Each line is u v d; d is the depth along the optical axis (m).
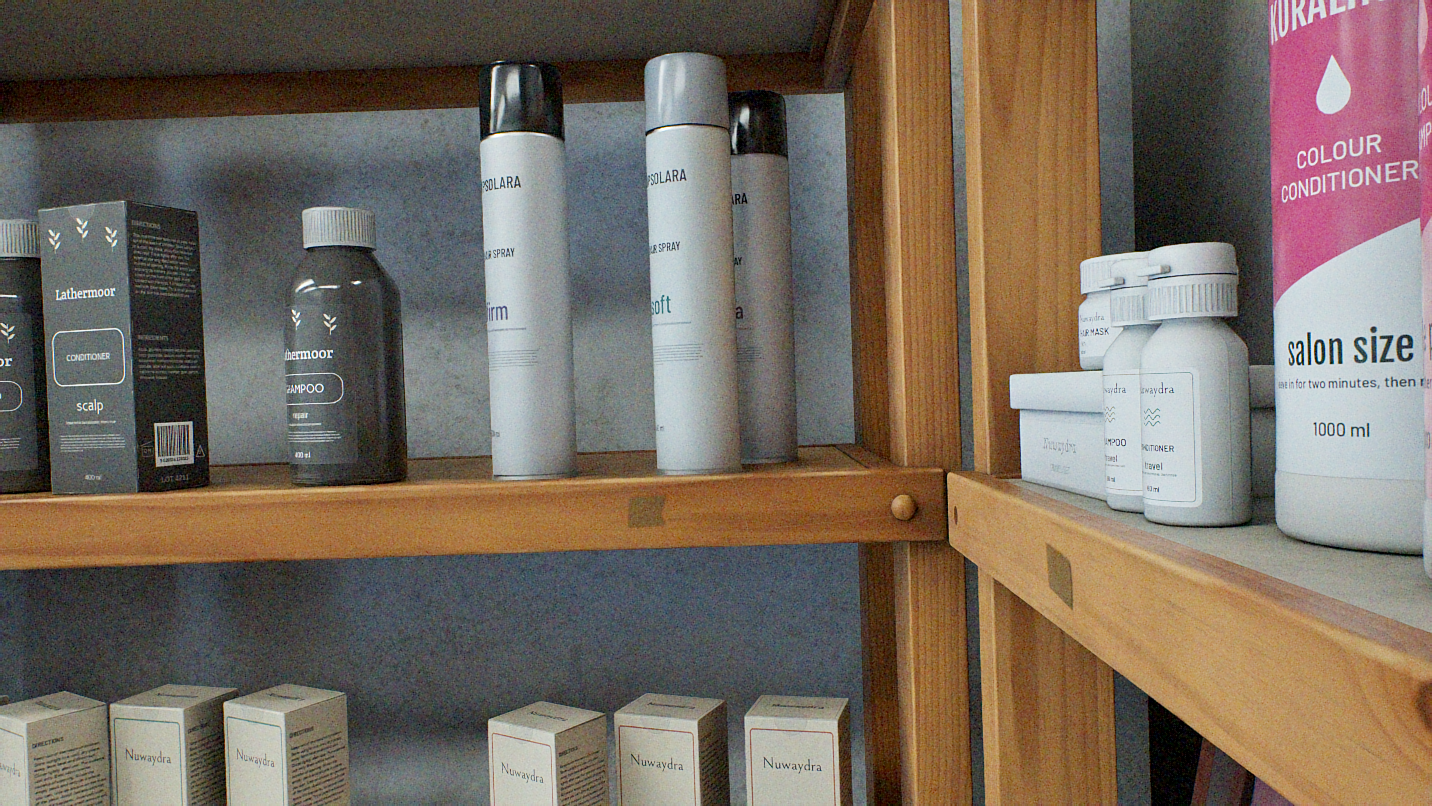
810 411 1.058
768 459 0.798
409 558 1.070
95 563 0.686
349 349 0.709
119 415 0.711
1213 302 0.392
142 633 1.077
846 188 1.053
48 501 0.686
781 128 0.805
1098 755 0.630
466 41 0.916
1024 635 0.630
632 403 1.062
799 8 0.863
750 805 0.736
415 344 1.066
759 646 1.064
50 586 1.078
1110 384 0.445
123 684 1.078
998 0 0.623
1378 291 0.321
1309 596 0.259
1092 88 0.623
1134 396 0.435
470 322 1.064
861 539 0.675
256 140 1.065
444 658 1.071
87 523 0.685
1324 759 0.232
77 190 1.070
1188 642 0.300
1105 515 0.436
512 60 0.705
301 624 1.073
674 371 0.706
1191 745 1.252
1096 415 0.489
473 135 1.060
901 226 0.689
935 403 0.691
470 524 0.680
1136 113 1.355
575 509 0.678
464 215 1.062
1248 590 0.269
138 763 0.749
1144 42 1.322
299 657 1.074
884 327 0.931
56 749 0.731
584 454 0.988
